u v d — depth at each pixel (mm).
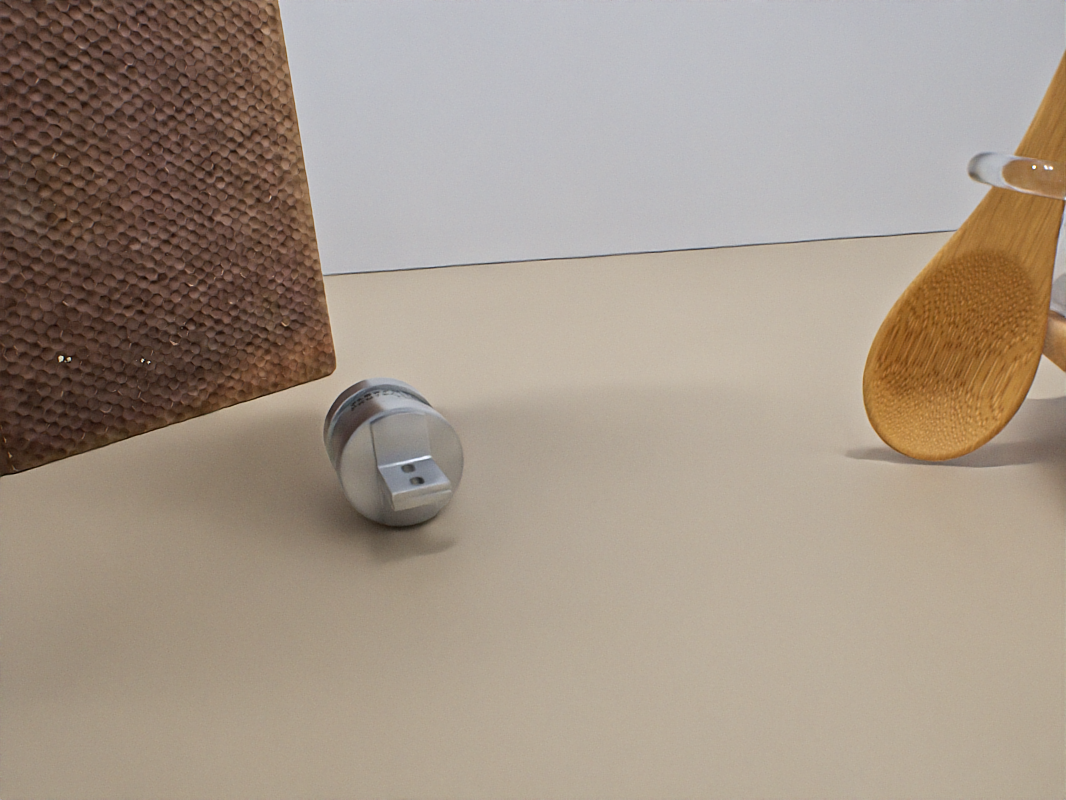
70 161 260
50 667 159
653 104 547
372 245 590
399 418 194
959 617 150
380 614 167
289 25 550
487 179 570
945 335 210
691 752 124
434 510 203
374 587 177
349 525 207
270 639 162
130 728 140
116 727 140
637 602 163
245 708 142
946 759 119
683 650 148
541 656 149
